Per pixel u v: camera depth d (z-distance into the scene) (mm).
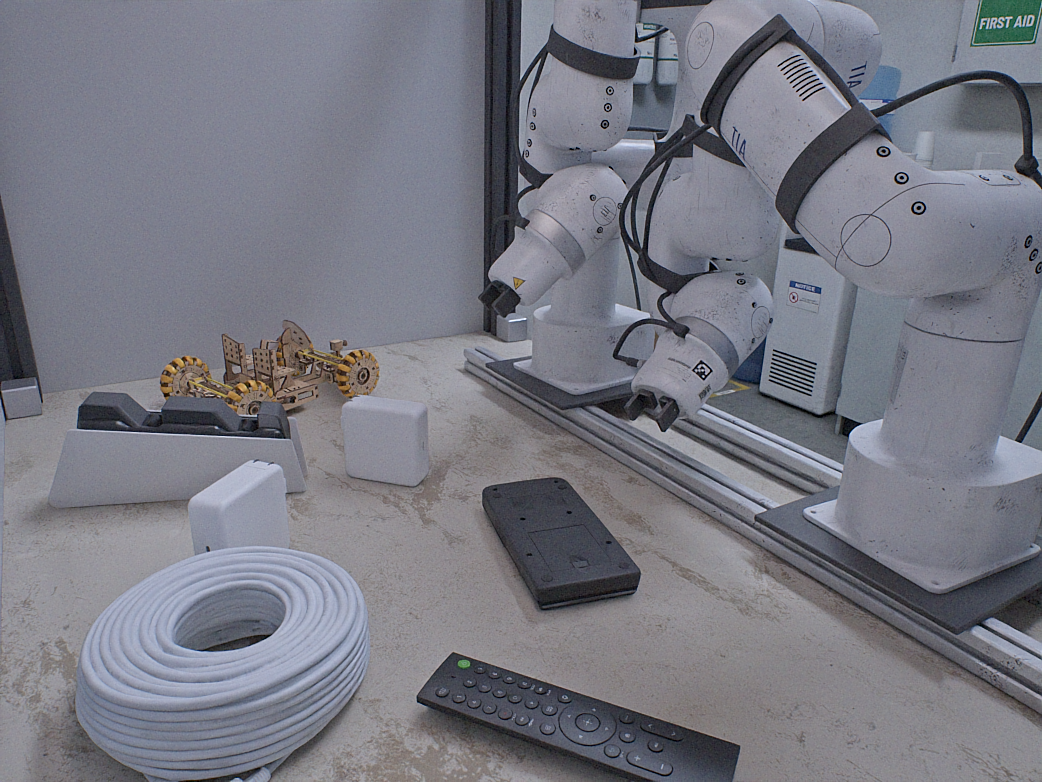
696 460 756
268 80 992
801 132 490
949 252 453
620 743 431
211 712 400
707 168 695
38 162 890
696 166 708
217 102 969
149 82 923
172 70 932
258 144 1011
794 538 612
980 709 486
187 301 1026
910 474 550
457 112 1142
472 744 451
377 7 1035
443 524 689
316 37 1006
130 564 618
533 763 439
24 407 892
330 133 1055
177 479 706
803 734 464
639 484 772
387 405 739
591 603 584
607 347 914
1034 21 2263
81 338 973
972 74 455
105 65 894
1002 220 471
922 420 555
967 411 538
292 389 929
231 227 1026
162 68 926
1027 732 468
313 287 1111
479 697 463
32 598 572
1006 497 544
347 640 461
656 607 581
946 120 2674
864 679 511
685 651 534
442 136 1142
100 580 596
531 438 873
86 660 433
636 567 591
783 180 505
